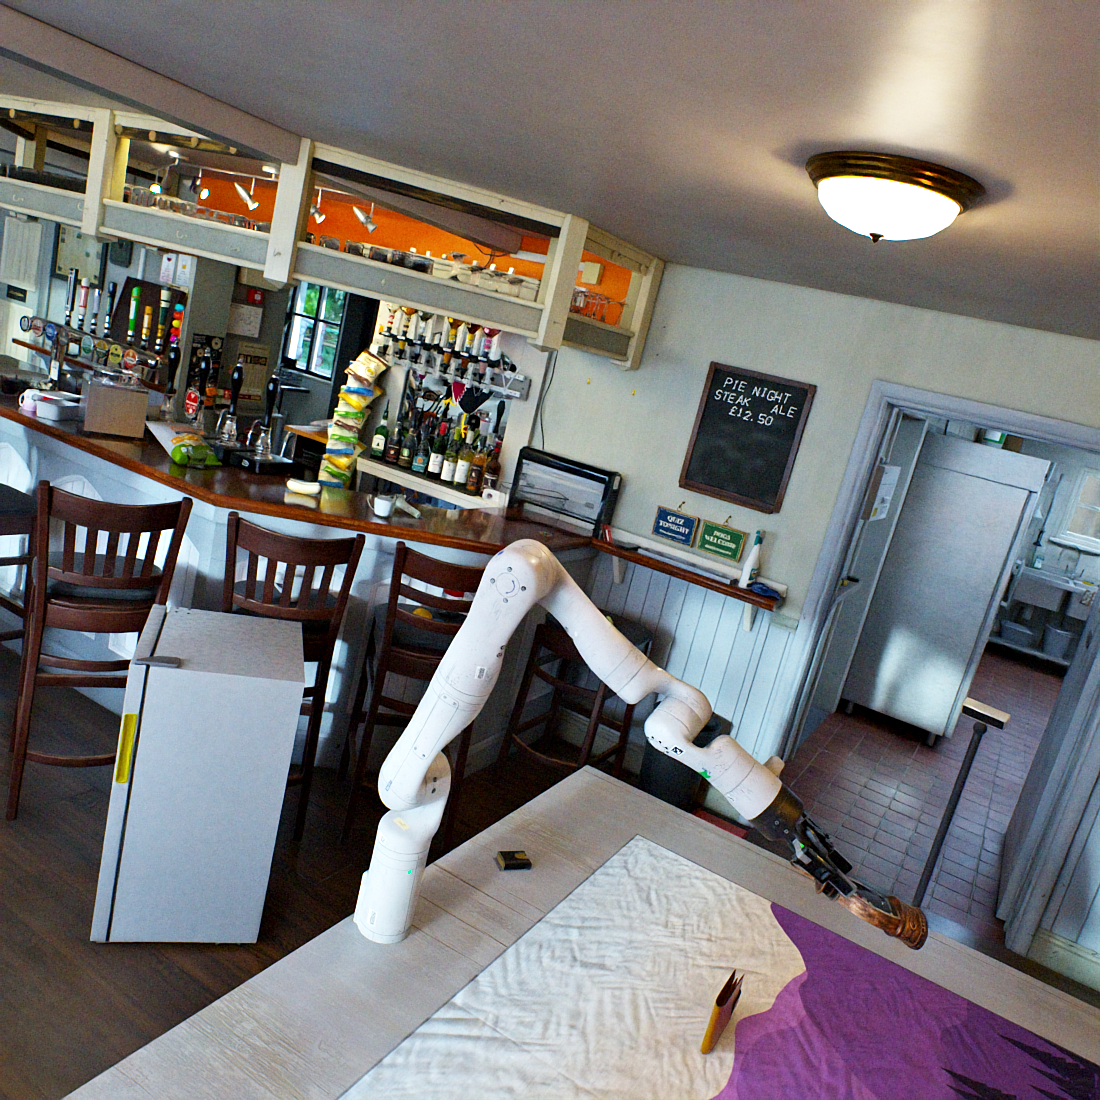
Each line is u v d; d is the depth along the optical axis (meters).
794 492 3.996
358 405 4.861
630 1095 1.331
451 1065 1.306
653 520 4.332
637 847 2.025
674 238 3.452
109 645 3.832
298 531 3.512
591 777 2.311
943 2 1.091
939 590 5.757
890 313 3.750
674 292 4.197
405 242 4.917
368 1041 1.313
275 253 3.307
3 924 2.540
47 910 2.632
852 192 1.829
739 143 1.923
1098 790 3.512
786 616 4.045
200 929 2.618
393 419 5.003
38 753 2.977
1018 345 3.532
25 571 4.084
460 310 3.523
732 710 4.210
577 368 4.469
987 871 4.339
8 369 5.004
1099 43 1.098
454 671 1.365
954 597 5.717
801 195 2.254
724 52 1.426
